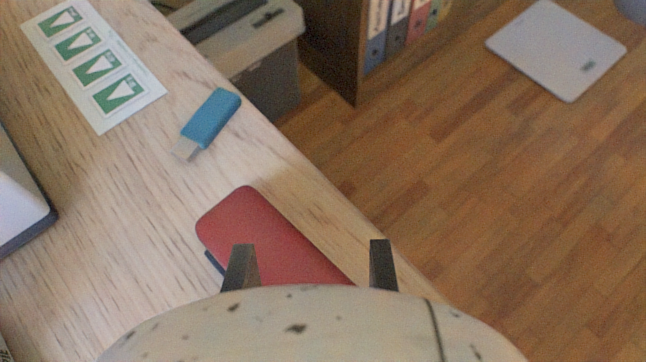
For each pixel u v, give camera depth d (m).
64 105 0.277
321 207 0.237
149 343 0.056
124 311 0.215
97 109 0.273
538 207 1.056
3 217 0.207
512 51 1.259
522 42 1.274
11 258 0.230
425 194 1.083
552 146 1.134
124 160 0.256
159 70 0.288
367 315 0.055
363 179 1.108
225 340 0.052
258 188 0.244
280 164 0.251
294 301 0.057
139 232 0.234
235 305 0.058
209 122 0.257
